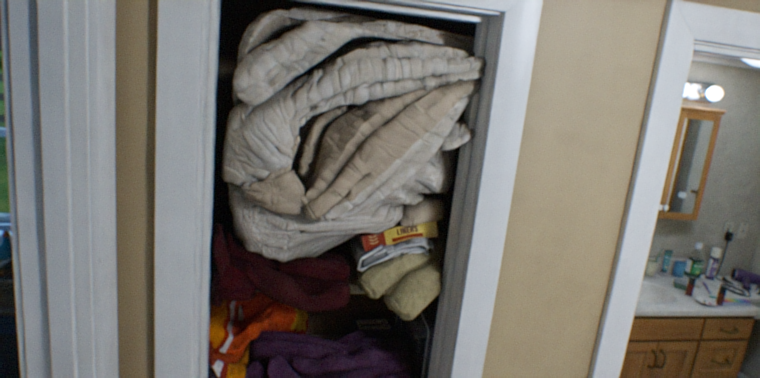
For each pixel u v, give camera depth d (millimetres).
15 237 688
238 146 829
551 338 985
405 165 868
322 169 849
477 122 888
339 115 883
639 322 2696
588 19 850
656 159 918
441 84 855
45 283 704
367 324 1325
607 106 893
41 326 717
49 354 728
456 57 856
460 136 888
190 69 747
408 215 967
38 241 690
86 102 661
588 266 962
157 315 821
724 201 3280
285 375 1009
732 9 876
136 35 736
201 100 772
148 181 786
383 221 923
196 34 738
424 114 841
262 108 816
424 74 840
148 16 733
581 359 1010
